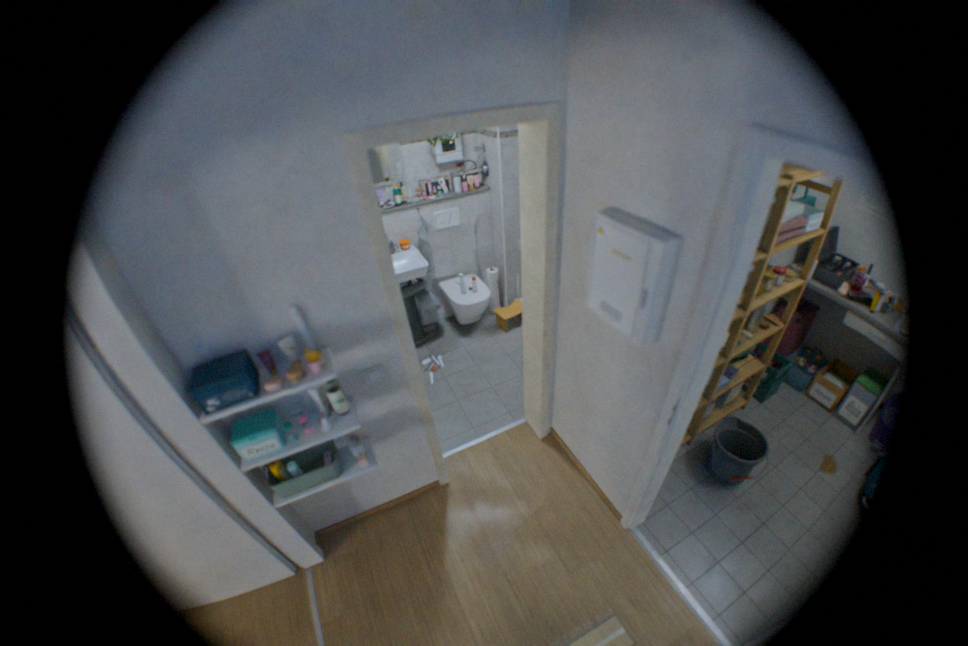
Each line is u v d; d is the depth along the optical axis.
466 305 3.181
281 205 1.134
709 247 1.031
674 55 0.905
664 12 0.871
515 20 1.128
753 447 2.134
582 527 2.044
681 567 1.803
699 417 2.236
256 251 1.171
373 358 1.605
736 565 1.762
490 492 2.266
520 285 3.750
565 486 2.259
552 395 2.362
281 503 1.548
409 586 1.850
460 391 2.975
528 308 2.047
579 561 1.894
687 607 1.640
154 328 1.124
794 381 2.658
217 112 0.922
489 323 3.693
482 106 1.244
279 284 1.262
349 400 1.624
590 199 1.446
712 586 1.700
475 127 1.258
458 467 2.425
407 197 3.205
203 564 1.553
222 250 1.119
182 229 1.032
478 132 3.125
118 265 0.985
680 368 1.269
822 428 2.360
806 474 2.108
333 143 1.108
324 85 1.010
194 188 0.993
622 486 1.923
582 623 1.650
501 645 1.602
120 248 0.965
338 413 1.545
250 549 1.636
